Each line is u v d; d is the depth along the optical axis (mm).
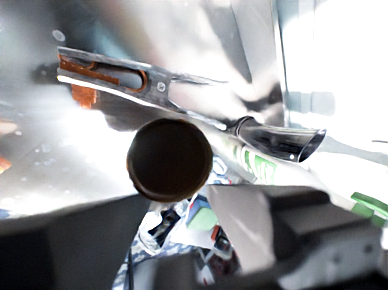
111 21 133
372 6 121
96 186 187
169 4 151
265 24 173
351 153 248
